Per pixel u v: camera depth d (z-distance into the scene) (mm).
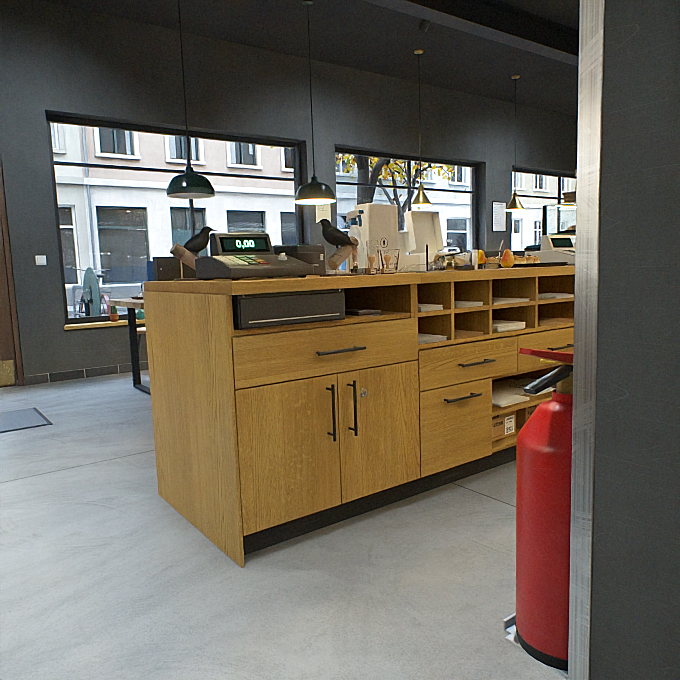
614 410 724
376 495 2277
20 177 4965
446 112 7864
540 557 924
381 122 7221
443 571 1804
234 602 1674
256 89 6189
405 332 2203
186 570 1862
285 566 1866
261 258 2103
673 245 649
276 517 1928
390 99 7275
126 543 2063
